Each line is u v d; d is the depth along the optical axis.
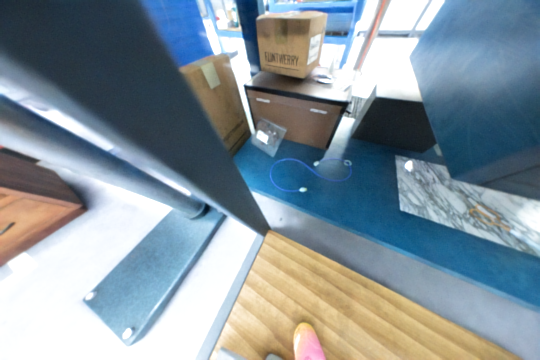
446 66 0.262
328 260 0.337
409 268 0.524
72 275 0.552
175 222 0.604
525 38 0.157
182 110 0.059
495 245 0.340
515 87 0.148
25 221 0.561
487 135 0.155
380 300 0.294
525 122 0.131
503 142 0.140
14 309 0.503
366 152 0.541
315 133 0.510
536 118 0.125
